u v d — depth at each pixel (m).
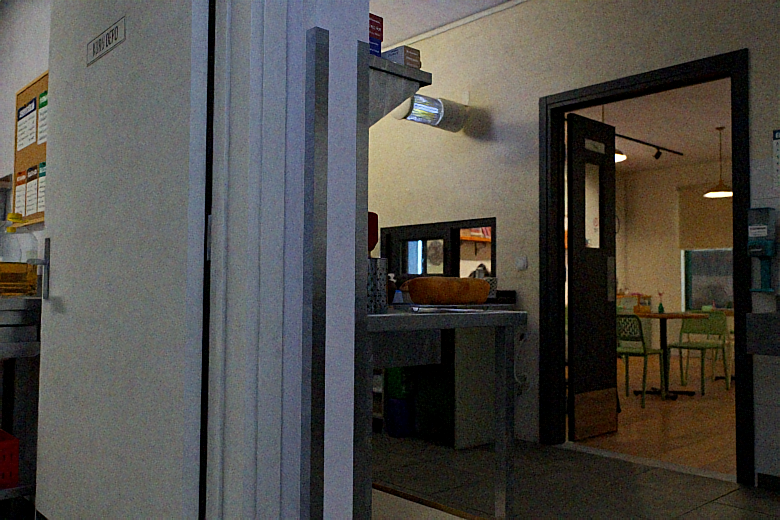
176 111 1.575
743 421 3.439
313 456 1.456
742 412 3.444
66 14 2.213
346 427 1.519
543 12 4.419
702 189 10.191
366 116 1.581
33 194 2.902
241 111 1.456
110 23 1.912
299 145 1.516
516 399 4.465
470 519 2.069
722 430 4.784
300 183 1.515
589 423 4.462
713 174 10.119
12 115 3.249
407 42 5.314
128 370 1.731
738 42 3.531
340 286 1.518
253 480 1.414
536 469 3.687
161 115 1.636
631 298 10.312
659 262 10.671
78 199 2.064
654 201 10.765
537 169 4.409
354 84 1.561
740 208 3.485
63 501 2.067
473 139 4.812
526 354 4.420
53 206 2.247
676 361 9.596
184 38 1.556
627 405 5.809
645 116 7.612
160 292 1.605
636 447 4.233
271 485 1.434
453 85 4.970
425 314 1.736
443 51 5.055
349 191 1.543
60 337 2.145
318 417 1.467
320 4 1.503
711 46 3.630
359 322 1.550
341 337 1.516
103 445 1.840
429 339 2.210
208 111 1.837
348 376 1.526
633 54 3.952
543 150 4.370
